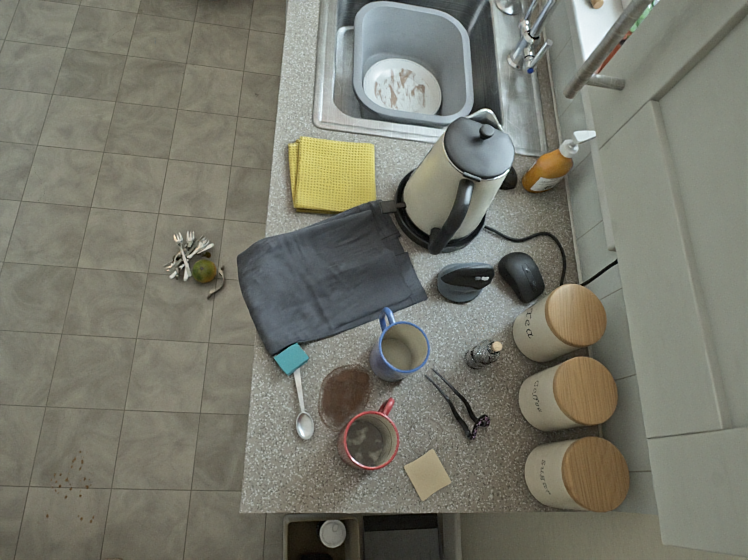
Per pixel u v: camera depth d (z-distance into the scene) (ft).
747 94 1.050
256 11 7.435
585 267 3.344
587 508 2.427
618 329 2.968
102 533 4.870
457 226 2.656
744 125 1.053
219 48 7.083
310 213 3.176
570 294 2.808
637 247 1.317
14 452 4.958
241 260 3.006
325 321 2.922
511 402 3.000
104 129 6.332
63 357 5.345
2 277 5.500
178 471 5.185
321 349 2.896
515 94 3.832
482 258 3.298
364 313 2.984
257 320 2.827
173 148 6.422
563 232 3.489
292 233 3.027
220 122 6.678
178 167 6.345
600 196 3.115
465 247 3.302
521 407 2.971
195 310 5.780
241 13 7.371
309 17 3.723
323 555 4.935
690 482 1.086
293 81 3.497
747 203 1.033
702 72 1.174
